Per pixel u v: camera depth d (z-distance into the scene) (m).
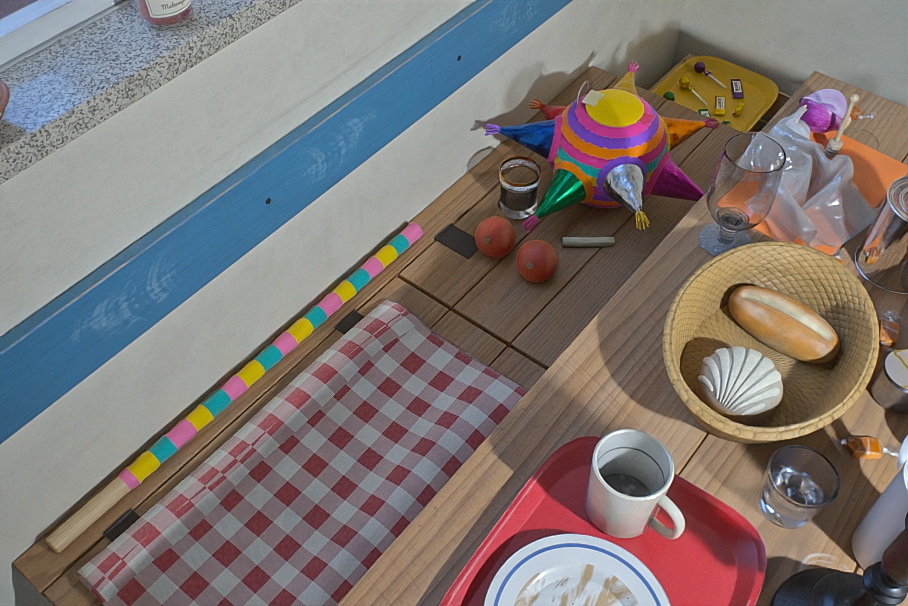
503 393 1.368
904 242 1.081
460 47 1.445
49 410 1.138
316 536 1.231
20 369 1.032
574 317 1.492
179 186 1.125
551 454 0.975
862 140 1.336
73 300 1.047
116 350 1.148
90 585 1.182
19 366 1.029
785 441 1.003
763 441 0.959
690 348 1.082
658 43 2.211
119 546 1.199
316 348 1.456
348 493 1.275
